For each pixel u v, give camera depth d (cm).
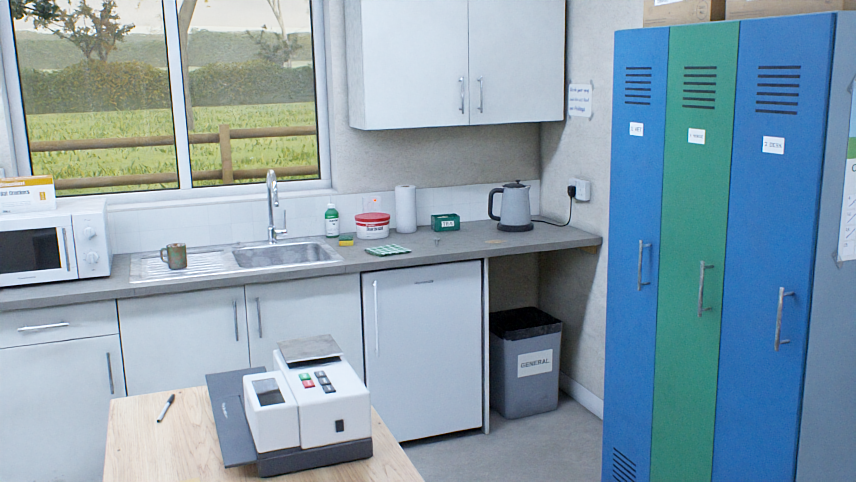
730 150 213.5
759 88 201.3
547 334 376.7
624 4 329.1
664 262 246.1
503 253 345.8
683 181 233.6
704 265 222.8
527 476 327.5
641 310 260.4
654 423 259.4
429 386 350.2
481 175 403.8
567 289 398.3
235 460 153.0
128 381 304.4
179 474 157.7
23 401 292.7
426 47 349.3
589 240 359.8
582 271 382.5
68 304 291.4
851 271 195.8
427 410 352.2
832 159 186.4
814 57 184.0
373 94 345.3
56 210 307.5
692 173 229.4
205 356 312.8
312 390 160.2
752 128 205.0
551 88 374.3
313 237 373.3
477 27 355.6
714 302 225.5
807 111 187.5
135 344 302.6
